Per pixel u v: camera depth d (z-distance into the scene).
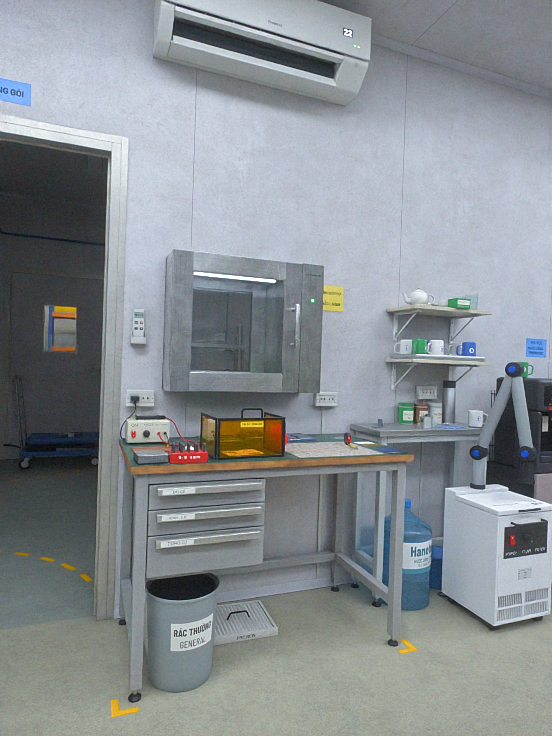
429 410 2.699
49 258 5.495
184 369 2.073
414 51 2.695
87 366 5.657
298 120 2.460
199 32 2.137
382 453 2.001
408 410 2.611
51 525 3.341
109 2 2.126
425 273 2.761
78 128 2.089
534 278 3.064
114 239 2.148
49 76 2.045
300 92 2.437
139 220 2.188
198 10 2.082
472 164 2.869
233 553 1.772
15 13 1.995
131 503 2.129
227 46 2.187
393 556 2.035
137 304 2.191
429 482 2.796
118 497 2.176
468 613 2.330
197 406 2.298
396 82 2.668
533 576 2.224
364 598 2.445
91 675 1.783
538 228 3.069
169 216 2.236
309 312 2.282
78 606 2.271
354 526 2.561
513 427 2.654
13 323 5.373
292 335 2.252
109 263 2.142
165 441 2.070
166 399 2.245
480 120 2.885
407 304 2.720
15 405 5.394
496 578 2.143
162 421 2.065
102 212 5.690
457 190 2.833
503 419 2.719
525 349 3.047
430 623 2.227
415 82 2.713
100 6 2.113
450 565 2.404
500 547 2.148
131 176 2.172
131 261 2.178
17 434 5.406
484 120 2.896
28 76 2.017
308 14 2.210
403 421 2.616
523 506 2.223
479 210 2.894
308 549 2.523
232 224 2.345
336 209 2.548
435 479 2.811
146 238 2.200
